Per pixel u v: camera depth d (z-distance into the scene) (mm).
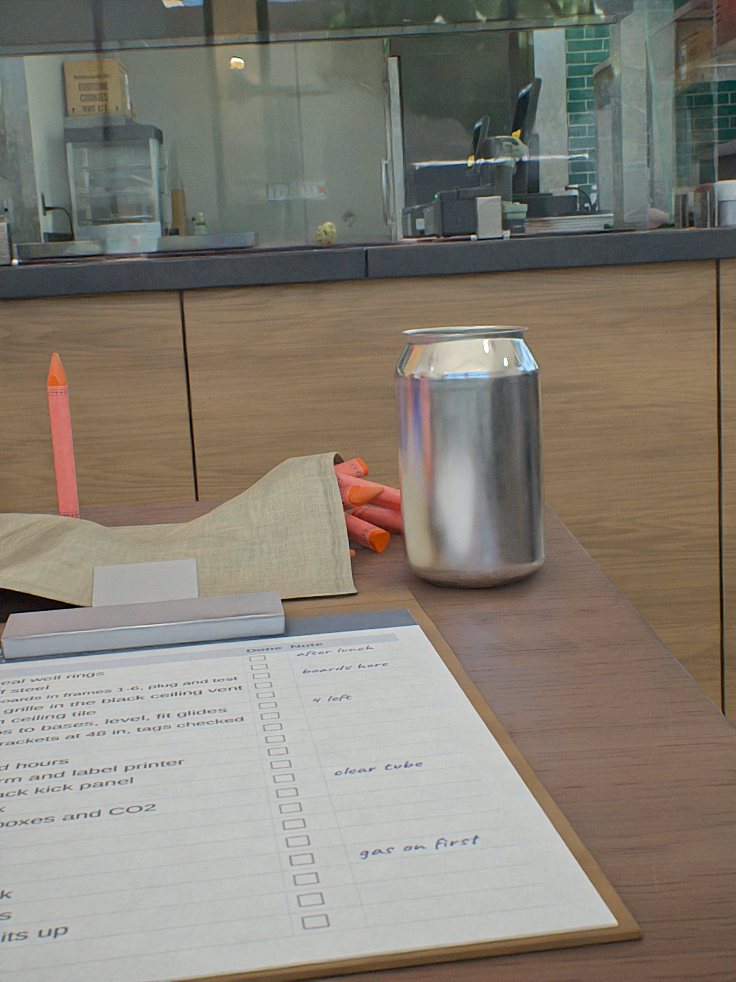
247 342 1827
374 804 385
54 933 323
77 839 373
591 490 1876
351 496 707
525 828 364
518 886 333
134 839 371
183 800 395
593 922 314
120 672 519
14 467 1845
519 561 620
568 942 310
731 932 314
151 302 1814
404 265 1787
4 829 383
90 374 1827
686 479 1877
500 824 368
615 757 420
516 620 572
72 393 1831
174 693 491
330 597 614
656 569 1897
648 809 382
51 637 544
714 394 1859
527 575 646
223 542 679
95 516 849
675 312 1838
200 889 340
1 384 1826
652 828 370
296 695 481
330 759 420
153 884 344
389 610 584
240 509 697
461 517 612
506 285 1825
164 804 393
